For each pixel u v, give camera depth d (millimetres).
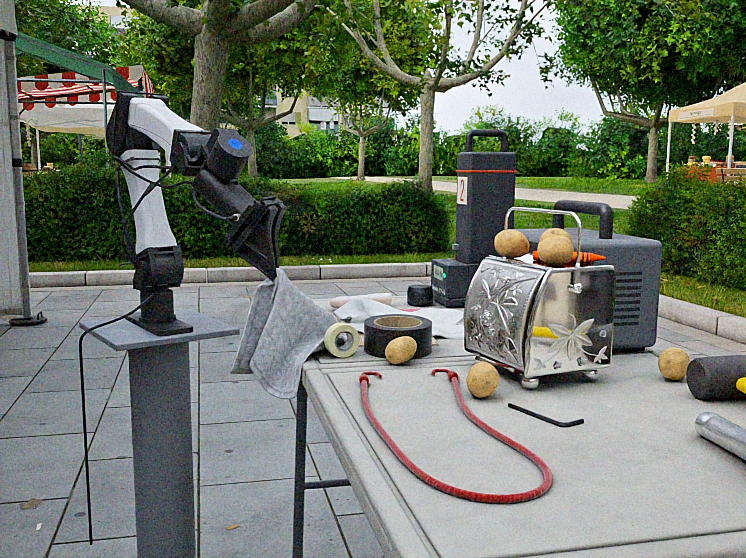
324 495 2351
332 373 1102
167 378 1401
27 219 6992
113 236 7107
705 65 26333
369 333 1204
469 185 1604
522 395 999
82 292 6144
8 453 2685
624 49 27388
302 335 1246
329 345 1179
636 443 826
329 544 2045
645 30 25686
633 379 1078
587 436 847
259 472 2528
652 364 1161
